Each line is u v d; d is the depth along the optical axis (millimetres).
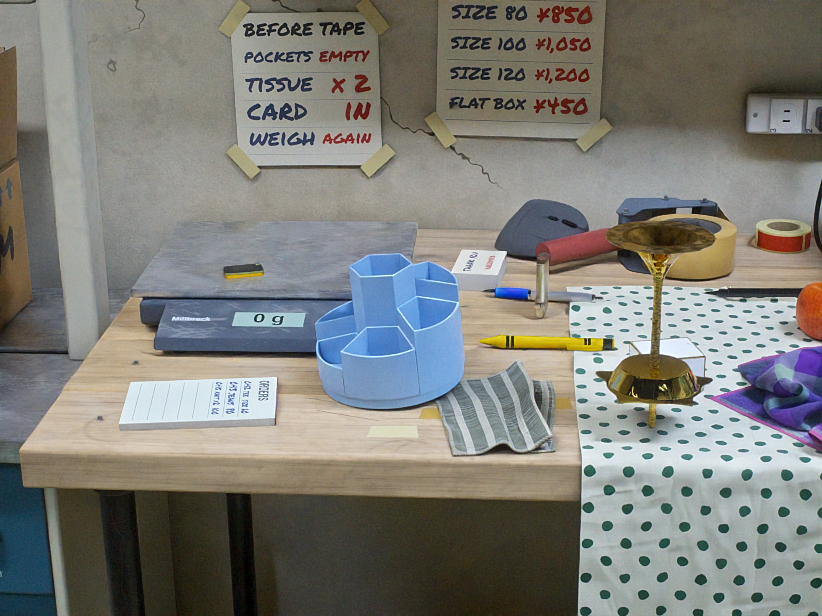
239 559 2085
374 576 2179
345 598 2195
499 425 1369
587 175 1952
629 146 1935
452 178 1968
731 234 1774
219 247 1764
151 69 1949
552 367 1530
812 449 1336
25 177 2012
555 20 1884
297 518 2156
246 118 1958
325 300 1621
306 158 1970
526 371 1463
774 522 1322
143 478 1360
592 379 1495
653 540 1338
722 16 1870
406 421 1409
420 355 1412
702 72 1895
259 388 1468
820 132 1882
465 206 1979
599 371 1397
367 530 2154
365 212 1993
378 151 1959
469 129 1940
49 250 2045
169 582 2138
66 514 1648
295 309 1604
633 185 1952
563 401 1447
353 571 2179
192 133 1974
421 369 1418
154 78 1953
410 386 1421
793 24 1866
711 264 1766
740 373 1505
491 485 1336
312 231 1819
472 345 1593
